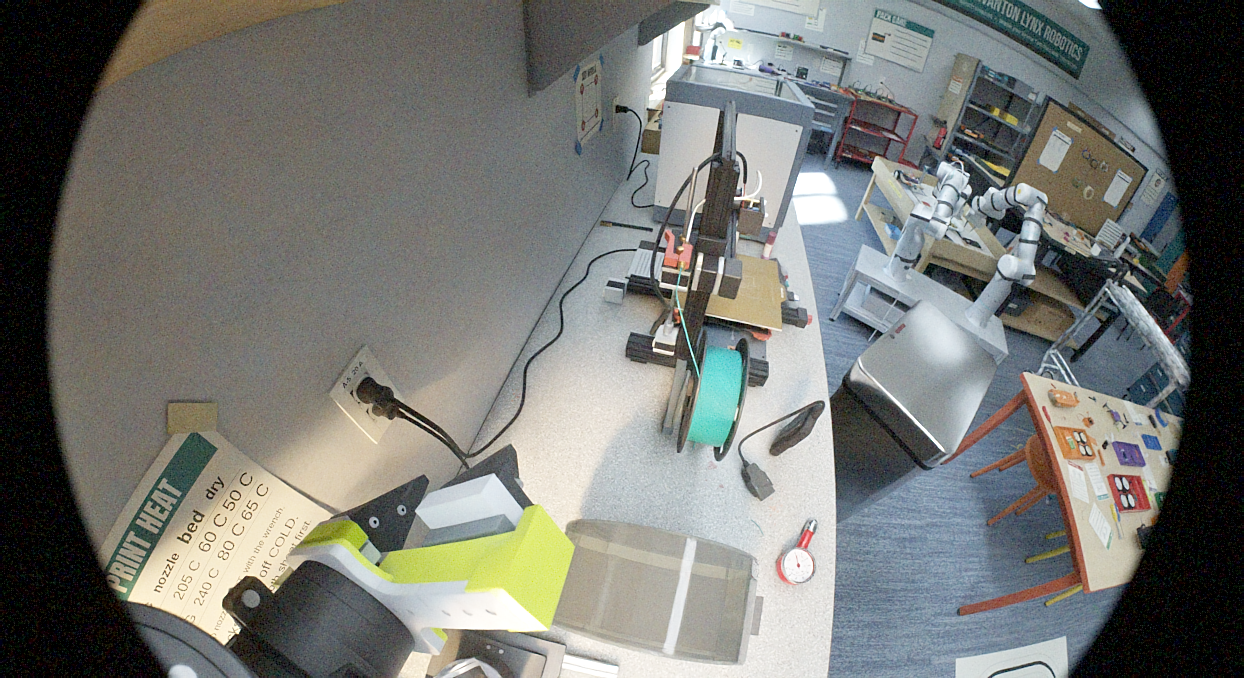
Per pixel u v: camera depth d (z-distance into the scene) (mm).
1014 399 1009
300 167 238
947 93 2985
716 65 3361
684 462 653
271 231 227
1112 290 1121
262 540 230
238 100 163
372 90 284
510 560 86
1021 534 1064
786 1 3034
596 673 392
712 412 503
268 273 232
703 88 858
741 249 1121
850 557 1149
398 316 415
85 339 89
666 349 750
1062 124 1287
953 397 649
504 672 348
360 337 357
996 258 1617
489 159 530
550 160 749
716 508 592
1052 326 1838
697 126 937
